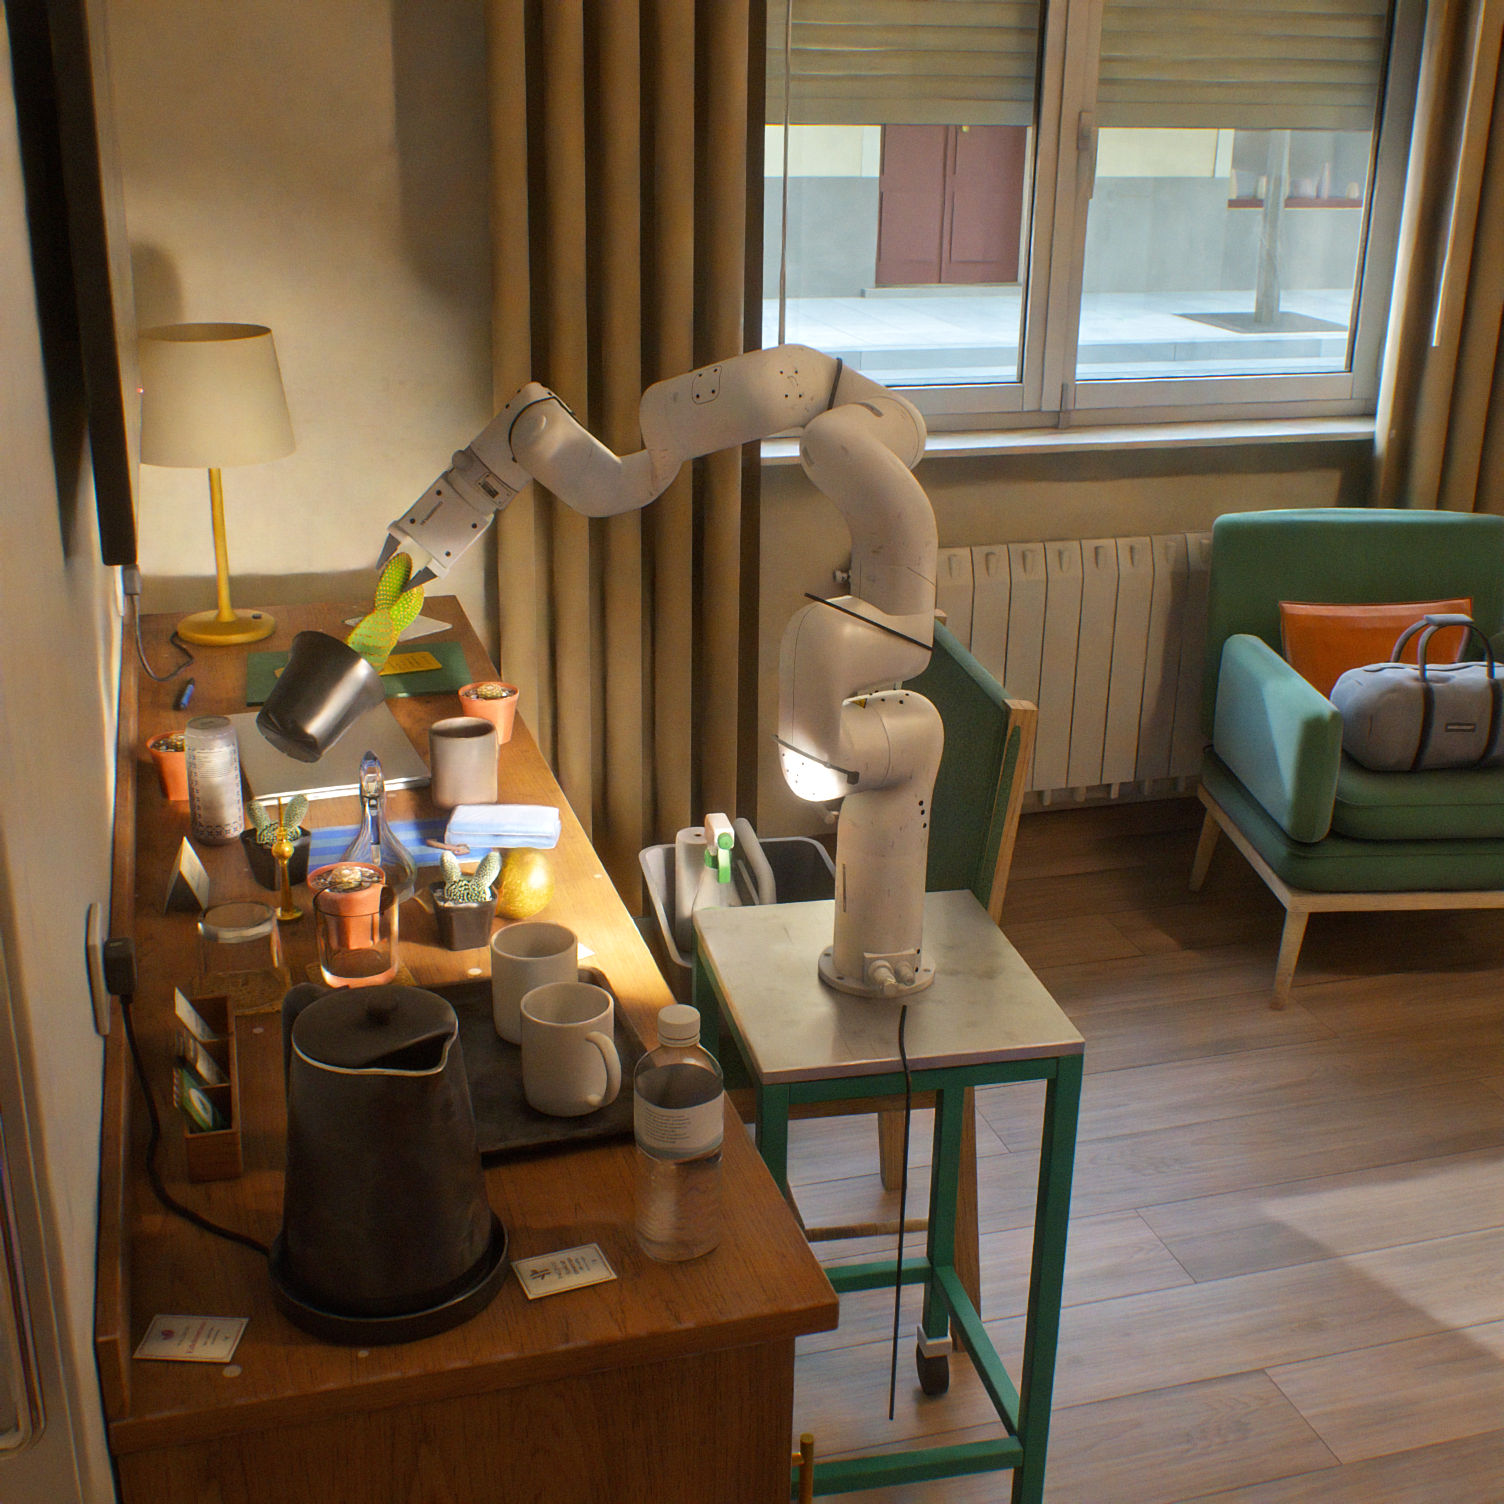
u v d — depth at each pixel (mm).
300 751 2081
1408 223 3741
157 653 2891
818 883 2635
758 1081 1865
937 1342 2437
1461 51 3619
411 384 3458
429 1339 1383
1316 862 3363
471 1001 1860
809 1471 1624
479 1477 1402
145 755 2485
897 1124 2875
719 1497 1476
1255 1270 2739
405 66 3267
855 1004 1974
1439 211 3731
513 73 3101
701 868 2533
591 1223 1523
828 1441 2389
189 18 3144
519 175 3164
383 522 3530
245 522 3457
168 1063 1746
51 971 1223
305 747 2067
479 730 2357
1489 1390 2497
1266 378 3972
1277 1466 2357
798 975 2033
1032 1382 2055
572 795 3561
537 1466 1414
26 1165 1005
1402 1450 2387
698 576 3615
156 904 2062
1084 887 3979
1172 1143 3055
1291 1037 3389
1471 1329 2618
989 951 2095
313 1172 1360
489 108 3131
